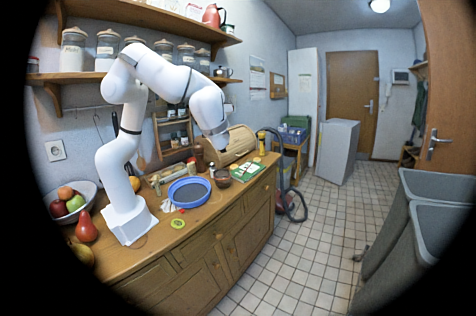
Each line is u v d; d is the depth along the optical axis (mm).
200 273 315
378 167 1775
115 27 392
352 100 2168
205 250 357
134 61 221
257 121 1500
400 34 1558
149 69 239
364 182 1502
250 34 1312
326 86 2420
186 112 756
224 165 696
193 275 292
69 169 239
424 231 208
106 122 405
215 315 276
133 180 399
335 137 1614
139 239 215
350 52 2107
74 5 179
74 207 158
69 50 197
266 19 1581
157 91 258
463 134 343
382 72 1846
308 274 550
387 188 1249
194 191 479
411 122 1482
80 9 211
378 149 1962
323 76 2437
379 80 1886
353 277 438
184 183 517
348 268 518
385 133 1887
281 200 1206
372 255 404
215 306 333
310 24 2083
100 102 381
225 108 903
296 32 2463
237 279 529
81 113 309
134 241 201
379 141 1951
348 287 381
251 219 644
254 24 1362
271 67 1736
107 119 409
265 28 1568
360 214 1003
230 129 886
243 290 462
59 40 187
